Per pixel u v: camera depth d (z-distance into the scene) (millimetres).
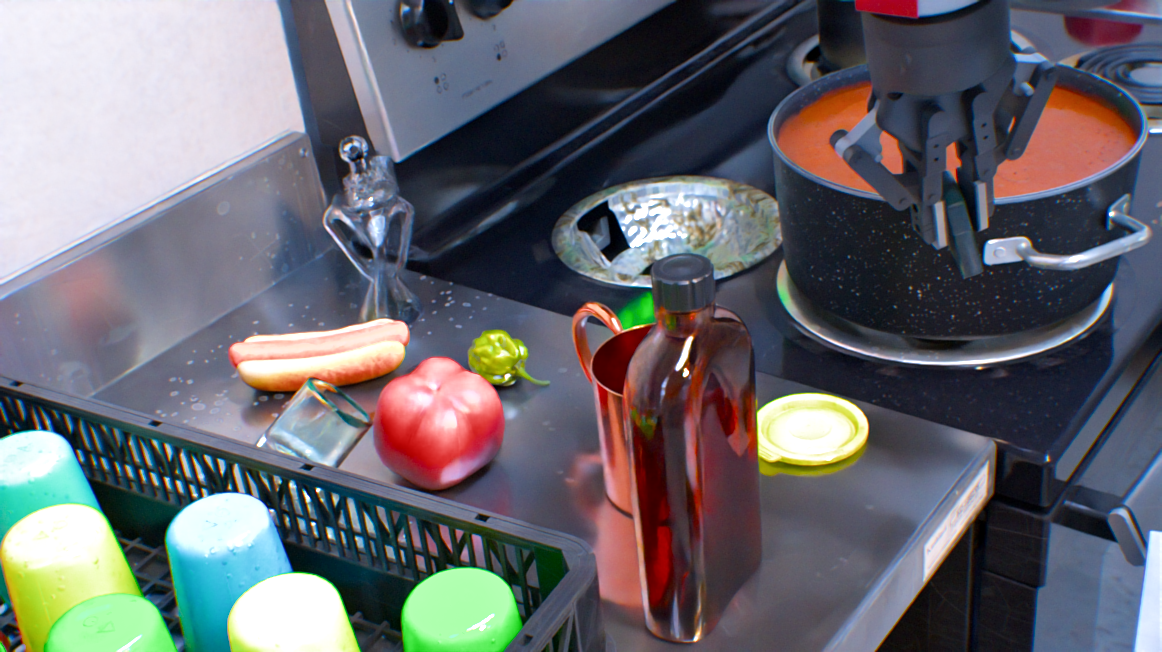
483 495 943
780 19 1583
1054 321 1033
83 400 892
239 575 773
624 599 847
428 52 1183
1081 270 1017
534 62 1281
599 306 935
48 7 1007
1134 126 1060
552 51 1298
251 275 1188
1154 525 976
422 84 1180
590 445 978
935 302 1013
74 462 865
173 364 1118
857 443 940
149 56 1082
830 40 1467
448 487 946
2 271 1027
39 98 1018
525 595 764
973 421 978
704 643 810
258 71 1169
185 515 788
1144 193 1225
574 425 1000
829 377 1038
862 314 1047
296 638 702
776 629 815
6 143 1006
